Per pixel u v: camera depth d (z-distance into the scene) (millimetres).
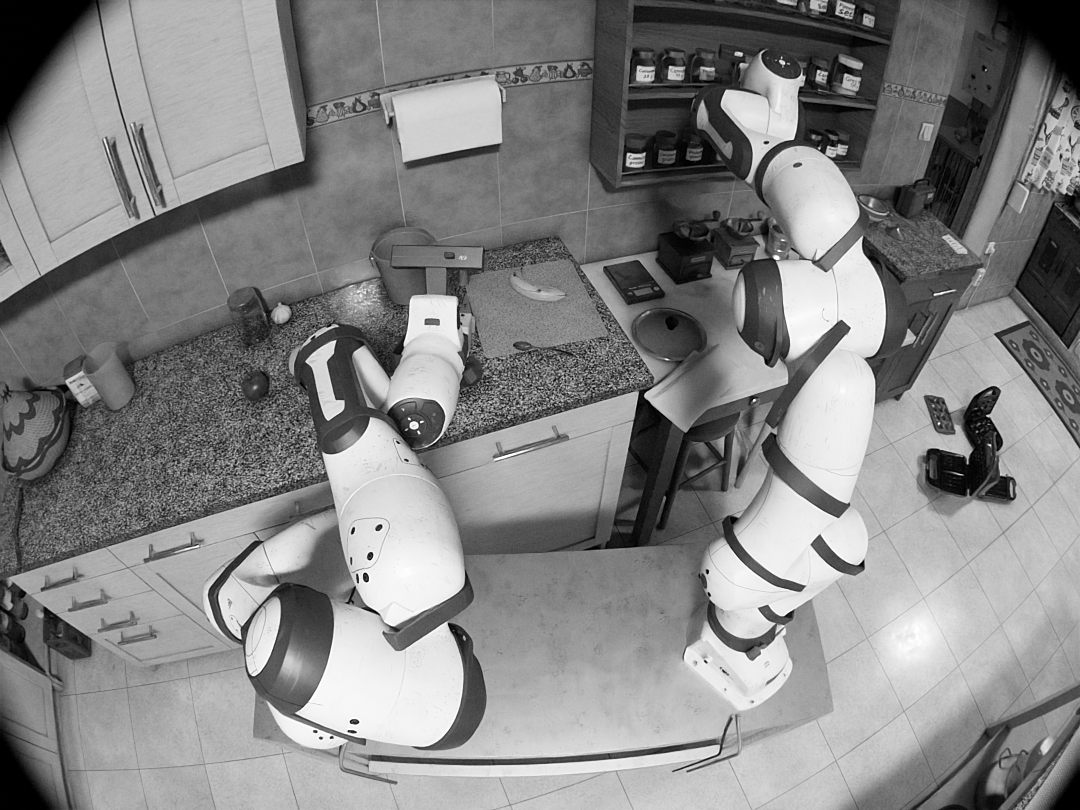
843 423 536
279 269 1317
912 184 1736
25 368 1092
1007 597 1745
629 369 1258
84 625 1189
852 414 531
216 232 1157
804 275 562
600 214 1566
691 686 928
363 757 1380
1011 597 1742
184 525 1065
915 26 1235
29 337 1040
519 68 1141
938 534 1954
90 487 1039
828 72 1348
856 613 1779
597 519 1726
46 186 608
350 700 374
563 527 1691
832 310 552
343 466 528
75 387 1125
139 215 761
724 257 1684
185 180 763
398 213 1340
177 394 1215
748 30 1187
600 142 1309
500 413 1181
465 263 735
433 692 422
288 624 364
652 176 1339
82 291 1059
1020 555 1857
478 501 1419
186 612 1324
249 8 586
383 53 999
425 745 436
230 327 1357
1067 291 2494
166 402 1199
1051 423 2328
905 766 1401
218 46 616
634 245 1700
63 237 694
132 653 1413
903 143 1671
